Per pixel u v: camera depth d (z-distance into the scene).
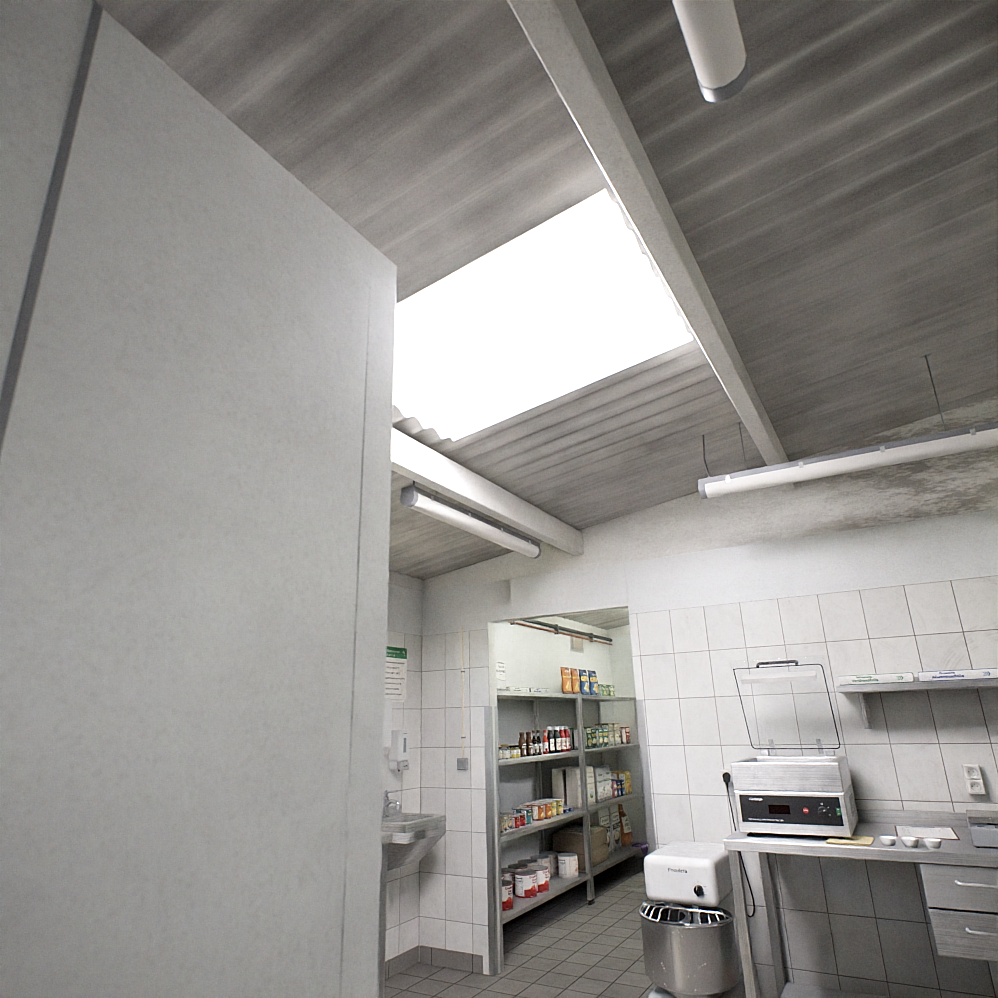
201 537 0.854
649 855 3.072
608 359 2.564
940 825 3.012
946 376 3.120
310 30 1.305
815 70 1.563
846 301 2.429
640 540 4.119
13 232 0.720
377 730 1.071
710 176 1.799
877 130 1.737
